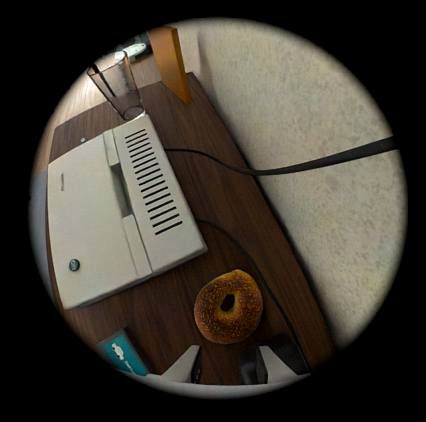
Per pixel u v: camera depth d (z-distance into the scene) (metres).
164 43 0.281
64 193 0.253
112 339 0.220
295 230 0.270
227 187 0.313
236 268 0.264
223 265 0.267
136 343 0.228
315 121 0.149
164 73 0.380
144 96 0.414
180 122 0.373
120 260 0.214
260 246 0.274
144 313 0.245
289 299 0.245
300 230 0.255
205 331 0.212
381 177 0.107
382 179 0.106
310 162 0.106
